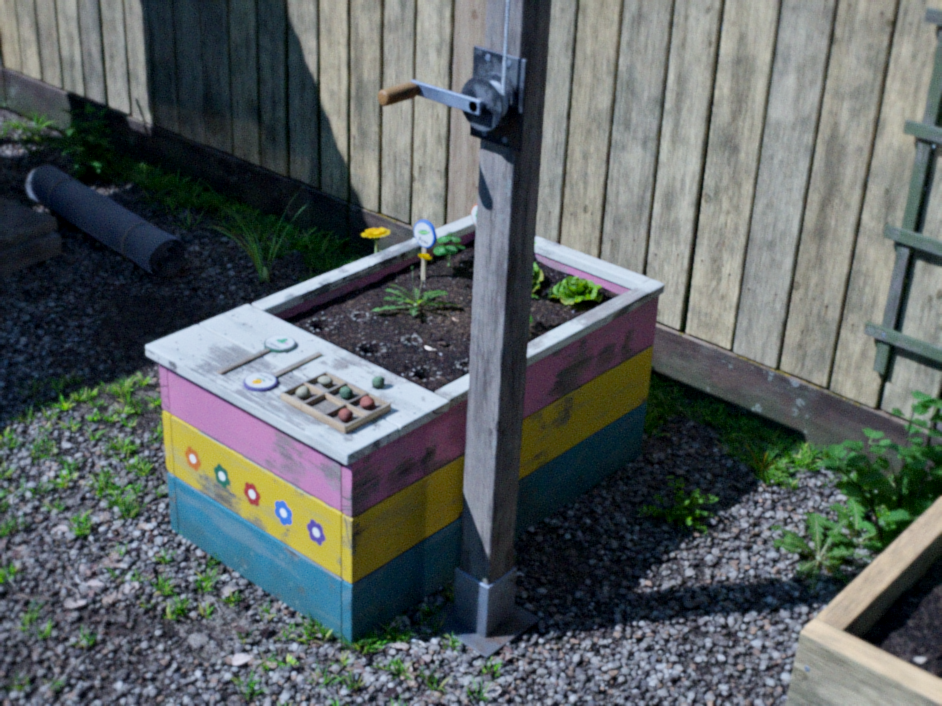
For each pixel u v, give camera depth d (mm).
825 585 2673
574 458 2843
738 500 2931
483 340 2240
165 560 2661
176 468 2652
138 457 2985
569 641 2513
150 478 2902
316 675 2390
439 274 2957
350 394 2377
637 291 2833
